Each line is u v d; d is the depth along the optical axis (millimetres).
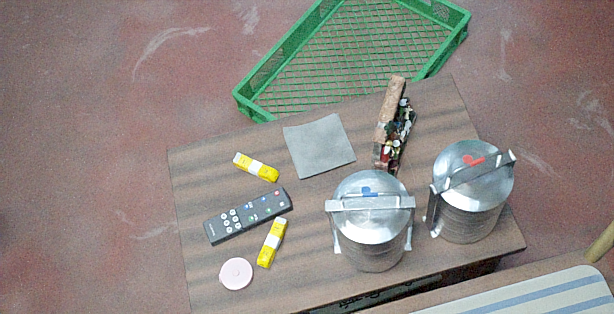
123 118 1827
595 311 946
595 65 1741
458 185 982
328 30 1888
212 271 1139
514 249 1099
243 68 1865
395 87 1109
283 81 1828
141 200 1695
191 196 1215
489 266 1233
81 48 1968
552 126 1668
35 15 2055
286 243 1149
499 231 1117
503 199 968
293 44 1834
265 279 1122
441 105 1251
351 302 1478
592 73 1730
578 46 1776
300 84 1817
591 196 1566
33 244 1668
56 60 1956
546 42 1794
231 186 1216
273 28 1924
